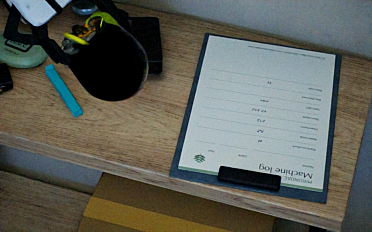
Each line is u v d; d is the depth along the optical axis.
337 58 1.591
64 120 1.466
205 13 1.646
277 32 1.630
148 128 1.464
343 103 1.523
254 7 1.606
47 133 1.445
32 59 1.529
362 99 1.532
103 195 1.817
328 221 1.369
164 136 1.454
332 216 1.365
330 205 1.379
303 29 1.609
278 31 1.628
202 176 1.400
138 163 1.414
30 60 1.528
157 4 1.663
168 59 1.571
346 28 1.581
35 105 1.484
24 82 1.517
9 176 2.066
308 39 1.621
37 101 1.490
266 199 1.380
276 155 1.434
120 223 1.773
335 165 1.432
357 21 1.565
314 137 1.464
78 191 2.102
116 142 1.441
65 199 2.032
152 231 1.764
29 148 1.448
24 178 2.065
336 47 1.616
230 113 1.489
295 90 1.532
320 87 1.540
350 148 1.457
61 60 1.237
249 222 1.791
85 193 2.047
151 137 1.451
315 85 1.542
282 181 1.400
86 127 1.458
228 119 1.480
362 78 1.565
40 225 1.981
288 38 1.632
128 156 1.423
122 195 1.819
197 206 1.811
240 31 1.628
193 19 1.644
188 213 1.798
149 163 1.416
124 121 1.471
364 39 1.586
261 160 1.426
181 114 1.488
